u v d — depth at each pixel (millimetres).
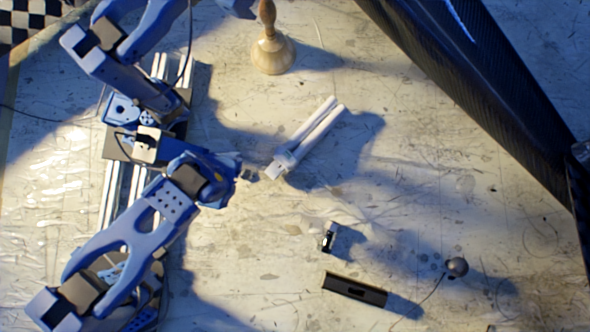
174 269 531
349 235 536
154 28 296
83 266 289
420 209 540
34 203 548
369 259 530
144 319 478
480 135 556
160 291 500
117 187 535
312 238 536
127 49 294
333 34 584
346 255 531
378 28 584
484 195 542
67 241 539
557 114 451
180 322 520
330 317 518
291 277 527
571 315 514
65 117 568
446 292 521
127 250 518
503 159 550
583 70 570
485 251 529
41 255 536
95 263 507
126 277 285
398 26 482
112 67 301
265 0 421
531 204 539
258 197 546
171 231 304
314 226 538
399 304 520
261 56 550
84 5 598
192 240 537
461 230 534
